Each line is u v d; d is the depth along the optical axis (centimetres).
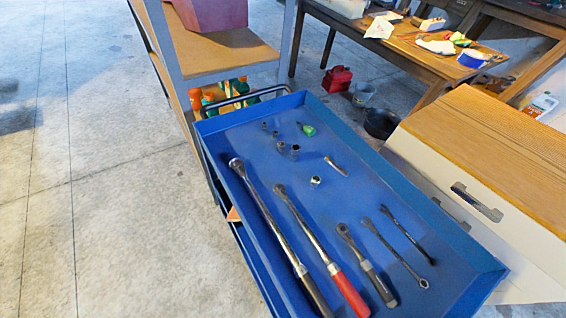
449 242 52.6
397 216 56.5
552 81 209.5
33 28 268.5
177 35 84.8
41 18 287.7
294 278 45.5
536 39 208.2
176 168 154.1
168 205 136.2
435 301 44.8
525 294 73.0
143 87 210.1
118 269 112.0
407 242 52.3
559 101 210.5
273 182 60.1
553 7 162.9
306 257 48.3
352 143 68.9
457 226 49.3
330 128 75.6
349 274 46.8
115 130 172.3
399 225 54.4
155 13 49.8
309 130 70.2
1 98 185.1
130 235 123.1
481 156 74.6
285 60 80.5
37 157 150.7
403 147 87.2
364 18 150.4
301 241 50.5
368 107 218.6
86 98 193.6
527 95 227.6
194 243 123.1
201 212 135.0
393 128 200.5
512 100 233.7
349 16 147.5
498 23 225.8
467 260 50.3
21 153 151.7
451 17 256.9
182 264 115.9
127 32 280.8
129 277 110.2
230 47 81.9
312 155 67.5
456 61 118.2
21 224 122.0
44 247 115.6
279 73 83.7
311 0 166.9
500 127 86.2
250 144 68.4
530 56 215.6
